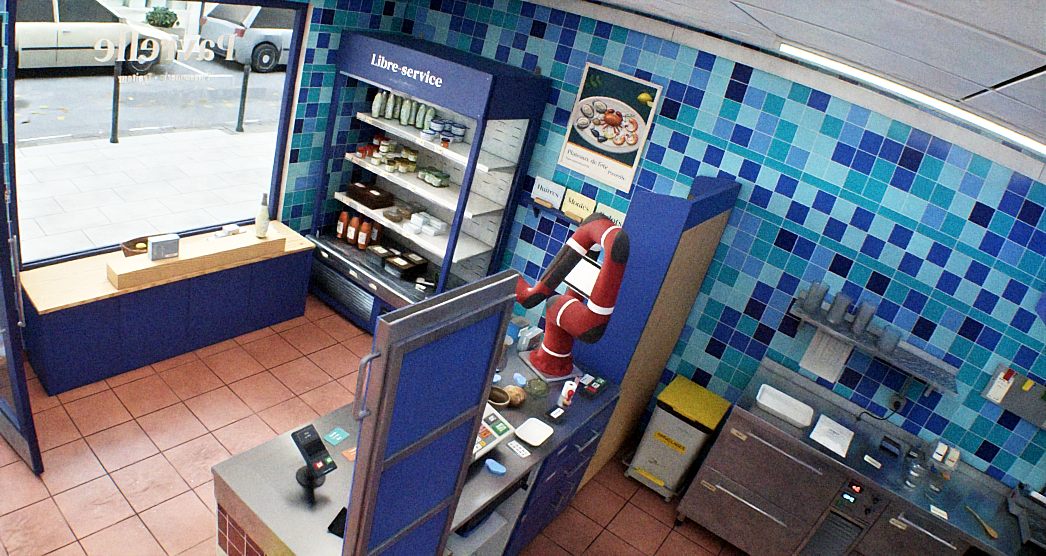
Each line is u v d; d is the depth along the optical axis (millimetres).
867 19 817
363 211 4316
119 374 3320
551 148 3858
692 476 3496
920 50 893
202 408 3271
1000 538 2165
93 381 3190
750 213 3169
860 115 2702
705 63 3146
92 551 2267
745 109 3067
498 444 2267
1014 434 2437
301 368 3830
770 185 3069
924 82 1389
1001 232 2367
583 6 3463
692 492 3073
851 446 2678
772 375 3186
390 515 1325
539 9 3692
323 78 4058
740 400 2876
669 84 3300
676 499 3441
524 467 2179
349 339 4252
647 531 3159
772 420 2763
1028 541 2162
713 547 3118
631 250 2677
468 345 1275
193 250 3477
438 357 1198
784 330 3164
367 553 1312
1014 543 2140
